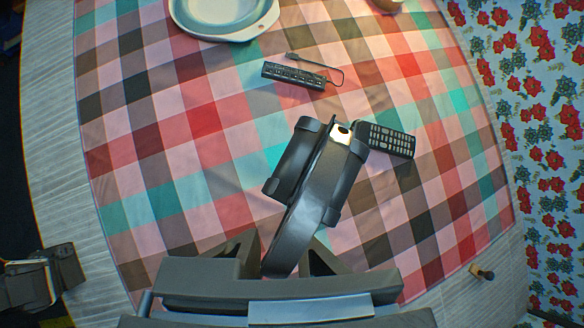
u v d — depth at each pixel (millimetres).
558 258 486
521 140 563
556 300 490
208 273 81
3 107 1064
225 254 107
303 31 554
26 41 437
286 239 95
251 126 512
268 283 78
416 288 532
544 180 511
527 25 424
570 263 445
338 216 191
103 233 440
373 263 522
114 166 459
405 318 63
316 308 72
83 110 456
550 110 446
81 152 448
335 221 189
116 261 438
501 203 601
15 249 1000
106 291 425
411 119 572
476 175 592
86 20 473
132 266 443
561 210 467
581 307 403
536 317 549
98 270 428
